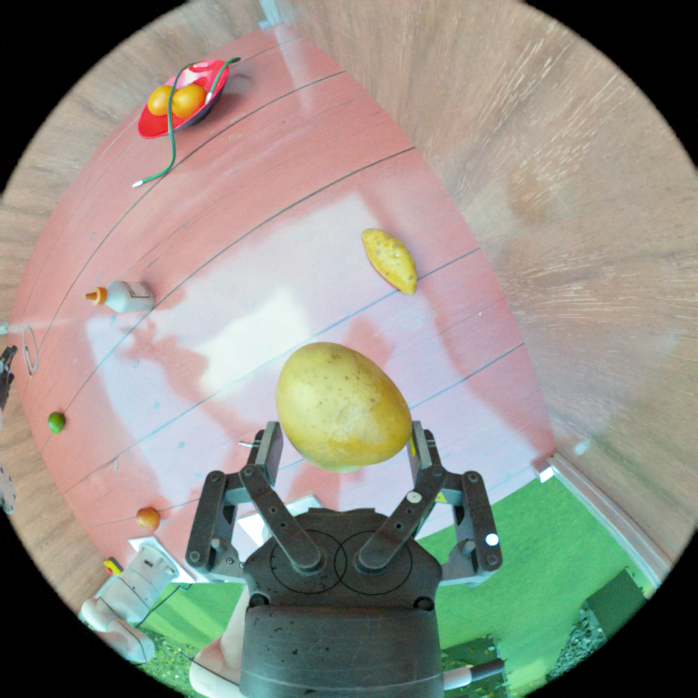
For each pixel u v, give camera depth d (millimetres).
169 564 543
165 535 551
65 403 525
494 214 325
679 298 98
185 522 534
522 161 207
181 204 439
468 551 97
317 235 437
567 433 390
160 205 440
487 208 333
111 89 256
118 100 318
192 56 347
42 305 493
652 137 51
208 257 450
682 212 62
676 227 75
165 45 240
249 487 127
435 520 492
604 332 218
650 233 105
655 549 117
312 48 374
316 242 438
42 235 464
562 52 60
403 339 451
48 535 390
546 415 453
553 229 228
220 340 467
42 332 505
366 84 370
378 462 152
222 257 448
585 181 146
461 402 458
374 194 423
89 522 605
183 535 543
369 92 388
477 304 437
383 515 118
